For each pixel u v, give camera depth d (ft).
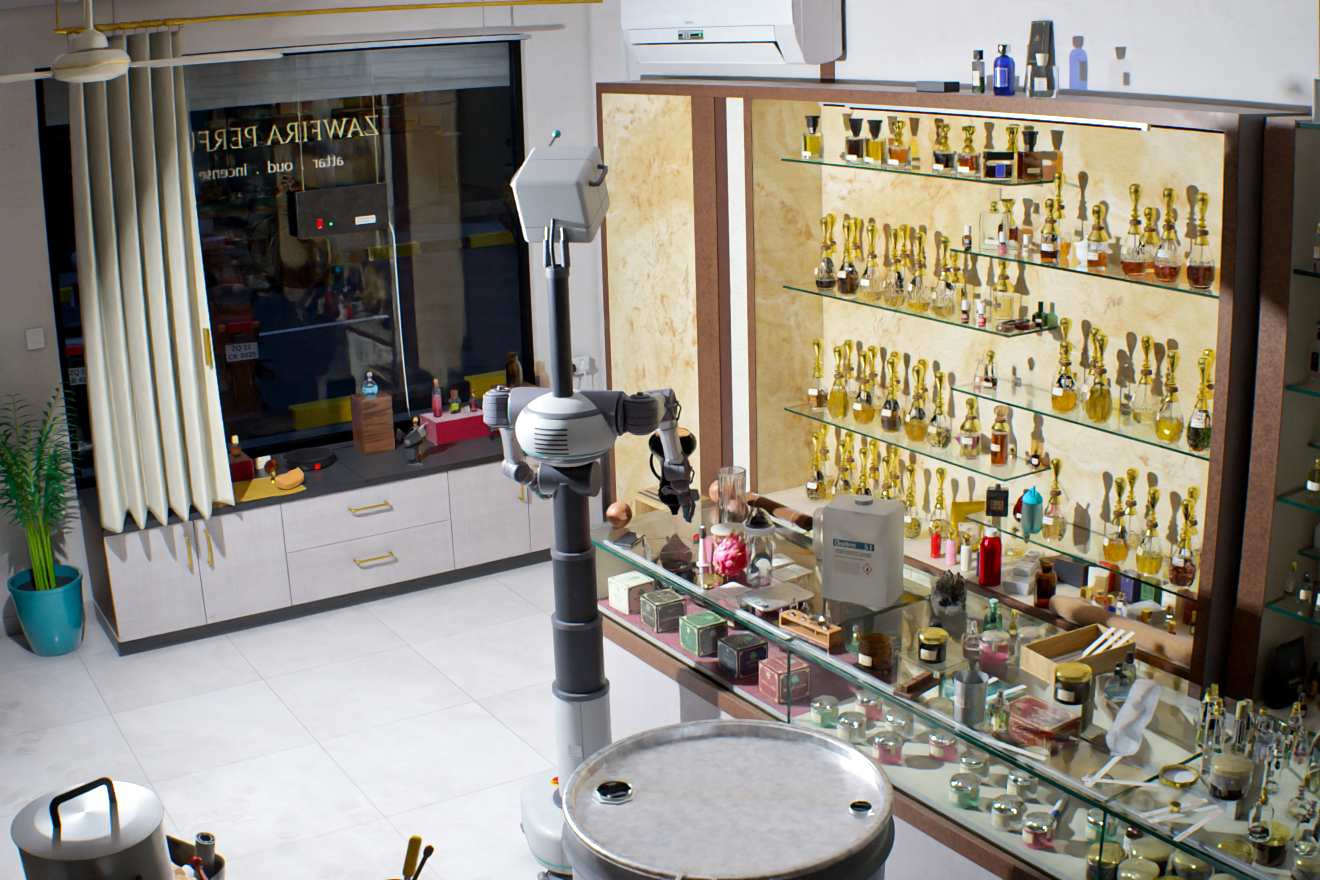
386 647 18.316
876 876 8.658
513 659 17.918
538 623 19.024
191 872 10.344
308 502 18.845
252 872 13.077
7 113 17.304
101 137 15.976
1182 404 13.477
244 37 18.859
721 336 18.117
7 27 17.058
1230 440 11.922
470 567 20.591
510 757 15.407
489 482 20.276
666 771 9.445
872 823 8.550
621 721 13.774
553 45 21.427
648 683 13.197
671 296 18.915
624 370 20.237
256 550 18.564
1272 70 11.975
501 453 20.257
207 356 17.324
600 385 23.074
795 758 9.563
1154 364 13.700
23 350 18.048
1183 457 13.563
